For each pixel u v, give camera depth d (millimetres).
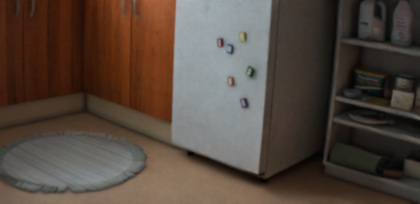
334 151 2086
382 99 1995
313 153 2348
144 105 2525
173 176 2105
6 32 2422
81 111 3029
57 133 2572
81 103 3018
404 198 1924
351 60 2148
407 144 2119
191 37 2117
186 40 2142
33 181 1908
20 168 2028
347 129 2277
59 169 2066
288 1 1885
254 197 1930
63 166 2104
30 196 1775
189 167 2221
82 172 2058
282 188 2028
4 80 2476
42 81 2685
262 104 1907
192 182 2052
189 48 2137
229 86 2011
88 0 2754
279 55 1911
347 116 2134
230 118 2036
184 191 1956
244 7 1888
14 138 2430
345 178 2128
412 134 1876
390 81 2137
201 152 2190
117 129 2718
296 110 2113
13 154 2187
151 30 2393
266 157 2000
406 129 1947
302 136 2213
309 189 2024
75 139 2483
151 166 2204
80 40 2841
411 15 1854
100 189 1893
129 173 2082
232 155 2061
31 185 1859
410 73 2057
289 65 1987
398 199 1916
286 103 2031
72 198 1804
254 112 1941
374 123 2004
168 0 2274
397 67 2100
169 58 2333
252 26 1877
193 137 2211
